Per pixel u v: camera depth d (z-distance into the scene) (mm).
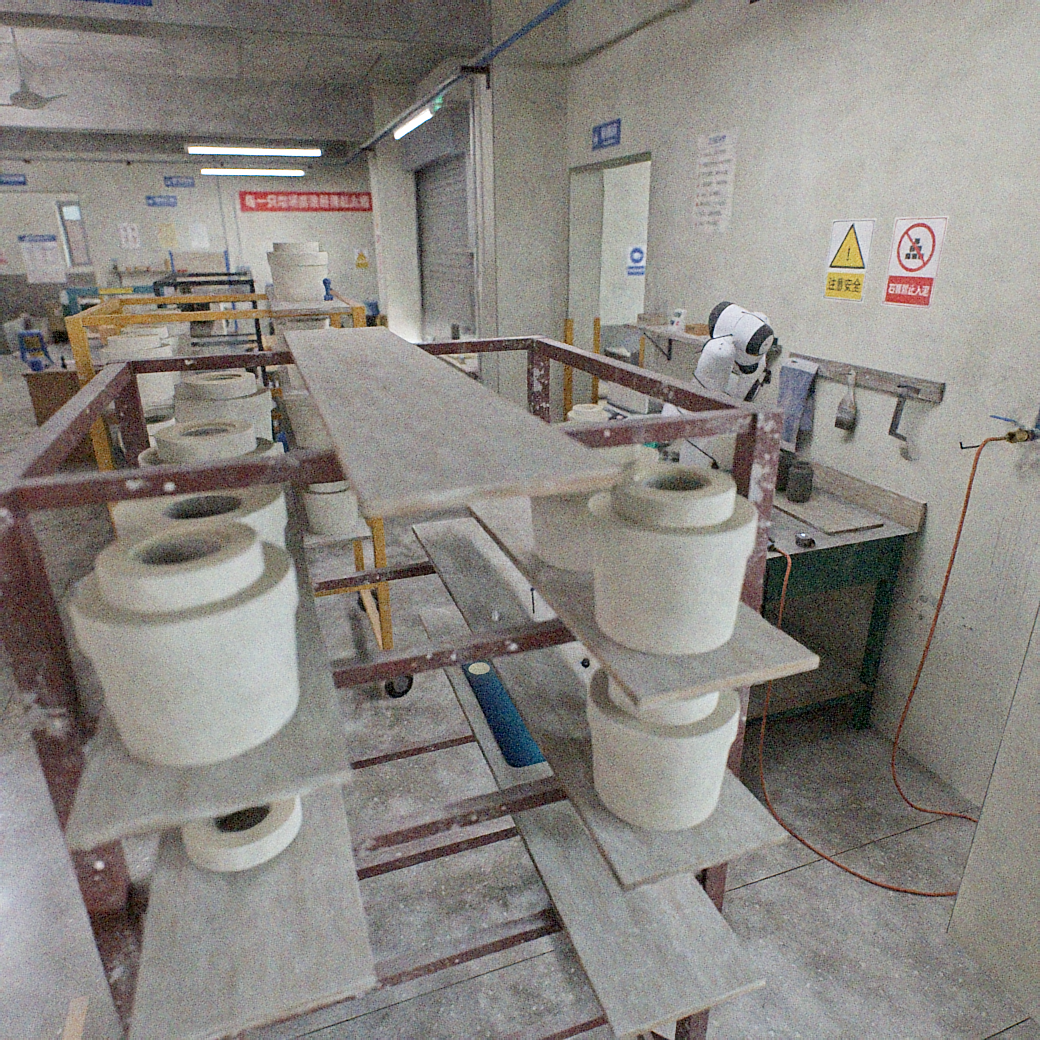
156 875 824
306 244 2296
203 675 600
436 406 846
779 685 2595
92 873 775
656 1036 1443
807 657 785
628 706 852
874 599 2500
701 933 1020
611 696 883
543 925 1053
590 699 884
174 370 1328
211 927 761
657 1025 911
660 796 853
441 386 960
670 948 999
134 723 617
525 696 1138
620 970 970
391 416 801
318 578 1577
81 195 9058
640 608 776
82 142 8882
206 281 4135
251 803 605
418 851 1910
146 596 586
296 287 2311
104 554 625
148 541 659
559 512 965
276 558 686
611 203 6270
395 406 848
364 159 9980
